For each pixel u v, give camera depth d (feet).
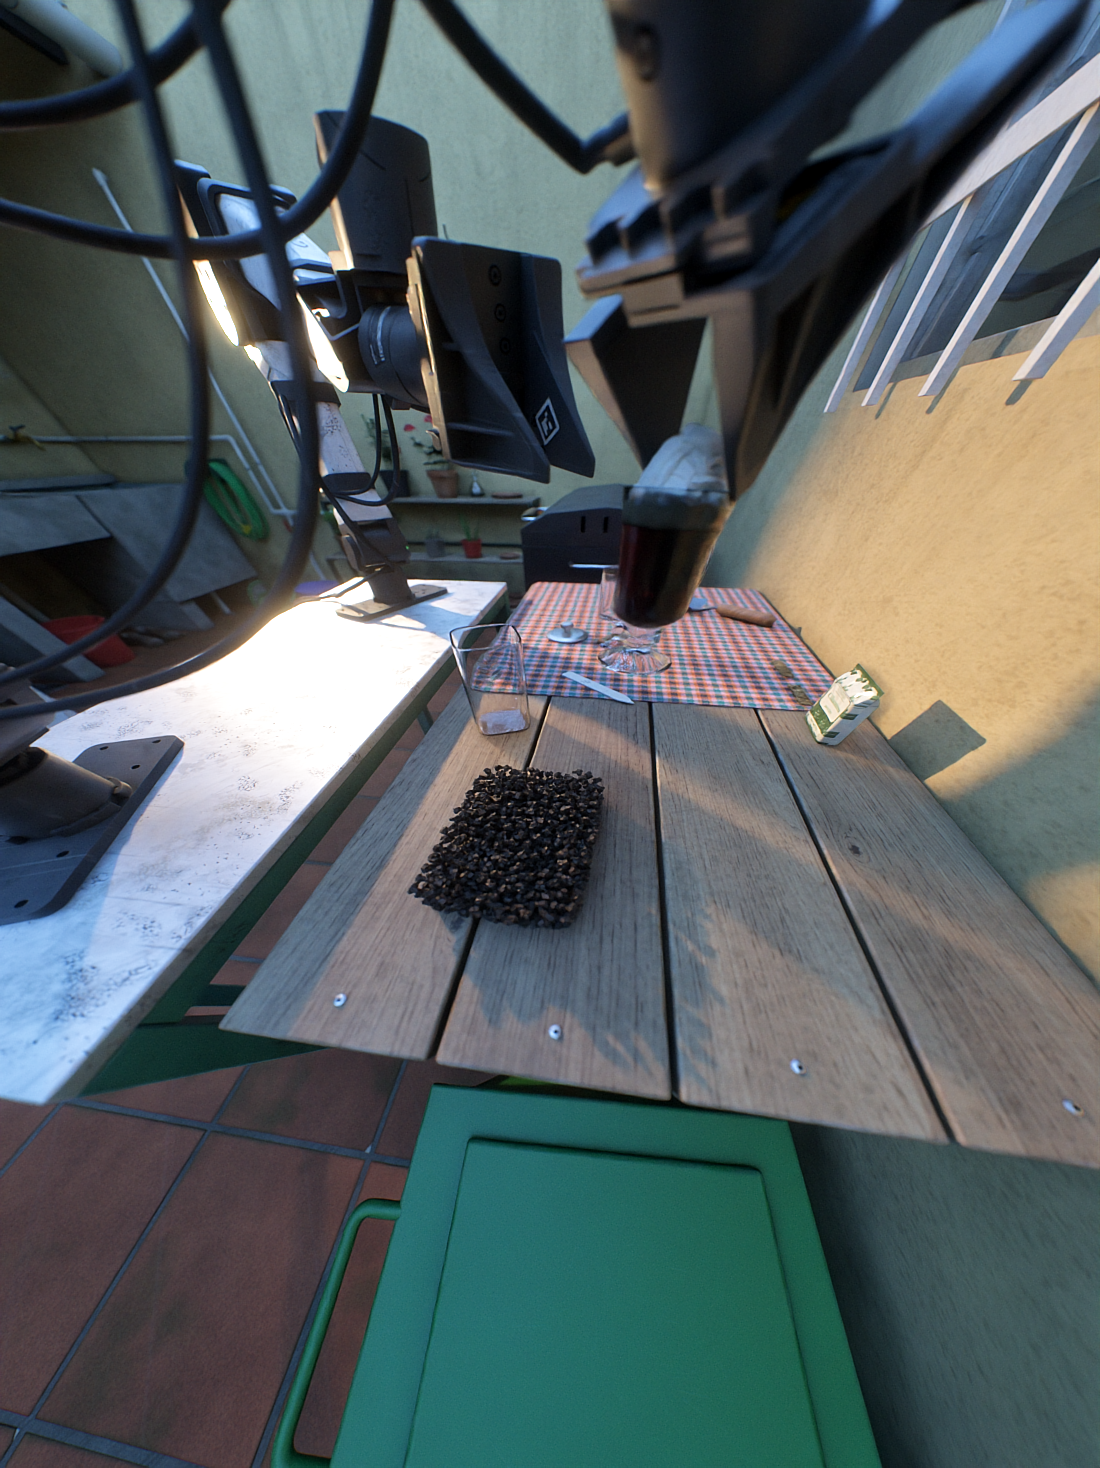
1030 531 0.941
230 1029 0.658
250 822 0.886
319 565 8.557
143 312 5.466
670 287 0.378
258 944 2.946
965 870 0.896
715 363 0.414
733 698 1.489
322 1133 2.136
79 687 6.087
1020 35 0.296
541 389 0.773
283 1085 2.296
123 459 7.161
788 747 1.260
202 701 1.306
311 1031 0.654
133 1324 1.673
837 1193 1.270
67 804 0.801
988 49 0.307
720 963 0.737
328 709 1.264
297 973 0.726
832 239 0.324
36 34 3.741
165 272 5.118
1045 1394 0.716
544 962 0.740
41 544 5.438
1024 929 0.787
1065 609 0.847
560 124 0.420
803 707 1.436
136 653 7.084
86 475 7.041
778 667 1.668
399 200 0.661
